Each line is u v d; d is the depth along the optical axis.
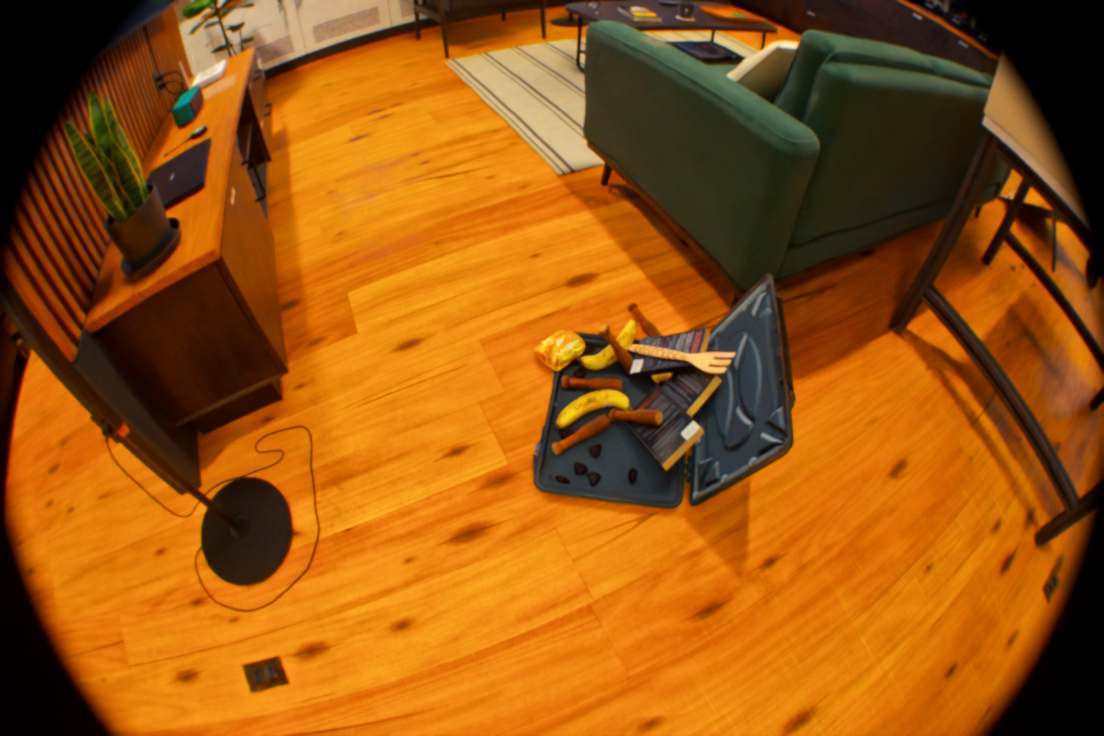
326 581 0.989
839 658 0.857
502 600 0.979
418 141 1.975
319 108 2.312
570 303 1.419
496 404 1.241
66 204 0.642
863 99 0.785
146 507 1.056
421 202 1.709
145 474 1.113
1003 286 1.533
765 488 1.102
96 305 0.734
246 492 1.076
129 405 0.843
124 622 0.858
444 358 1.320
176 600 0.922
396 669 0.888
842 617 0.911
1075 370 1.272
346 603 0.964
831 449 1.149
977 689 0.720
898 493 1.067
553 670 0.895
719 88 0.951
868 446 1.148
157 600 0.913
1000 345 1.342
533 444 1.180
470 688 0.872
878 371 1.280
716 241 1.187
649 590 0.985
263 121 1.723
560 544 1.047
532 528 1.068
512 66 2.452
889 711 0.757
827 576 0.970
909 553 0.974
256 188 1.628
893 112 0.853
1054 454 0.842
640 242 1.564
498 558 1.030
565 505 1.096
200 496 0.861
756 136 0.894
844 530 1.028
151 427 0.924
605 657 0.908
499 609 0.968
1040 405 1.186
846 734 0.748
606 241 1.566
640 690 0.865
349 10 2.669
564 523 1.073
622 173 1.499
